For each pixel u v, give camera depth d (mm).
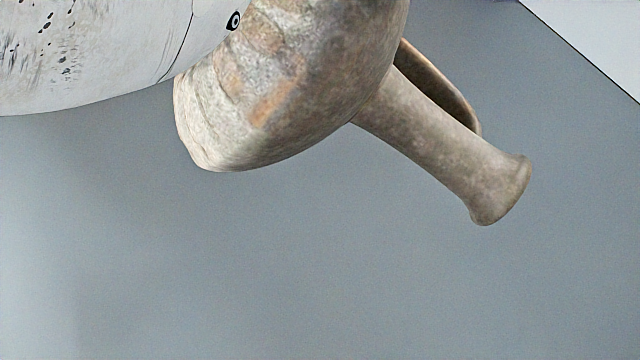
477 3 1553
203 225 1169
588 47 1455
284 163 1256
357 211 1201
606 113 1369
